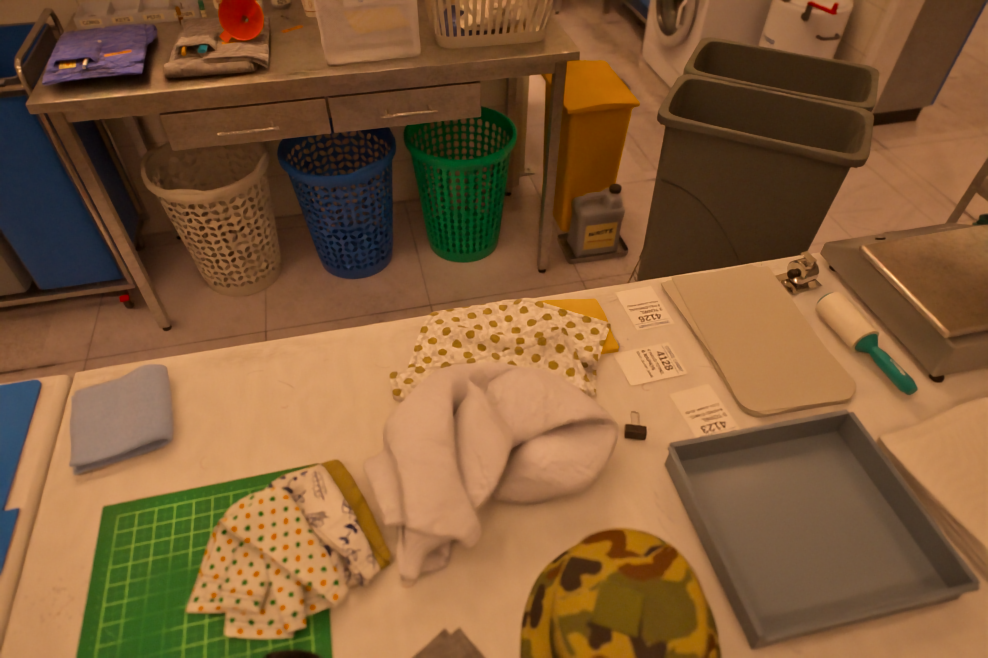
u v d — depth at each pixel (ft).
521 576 2.801
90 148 7.217
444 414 2.865
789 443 3.268
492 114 8.016
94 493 3.059
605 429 3.088
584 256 8.542
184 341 7.517
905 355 3.702
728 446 3.182
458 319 3.844
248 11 6.098
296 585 2.665
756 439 3.194
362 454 3.218
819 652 2.599
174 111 5.871
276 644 2.590
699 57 6.384
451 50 6.241
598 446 3.018
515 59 6.161
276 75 5.847
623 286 4.088
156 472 3.141
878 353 3.554
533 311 3.828
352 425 3.339
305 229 8.985
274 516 2.799
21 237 6.949
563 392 3.101
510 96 8.439
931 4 9.619
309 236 8.879
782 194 5.466
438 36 6.213
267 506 2.815
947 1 9.647
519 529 2.950
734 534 2.928
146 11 6.817
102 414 3.276
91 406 3.310
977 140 10.777
